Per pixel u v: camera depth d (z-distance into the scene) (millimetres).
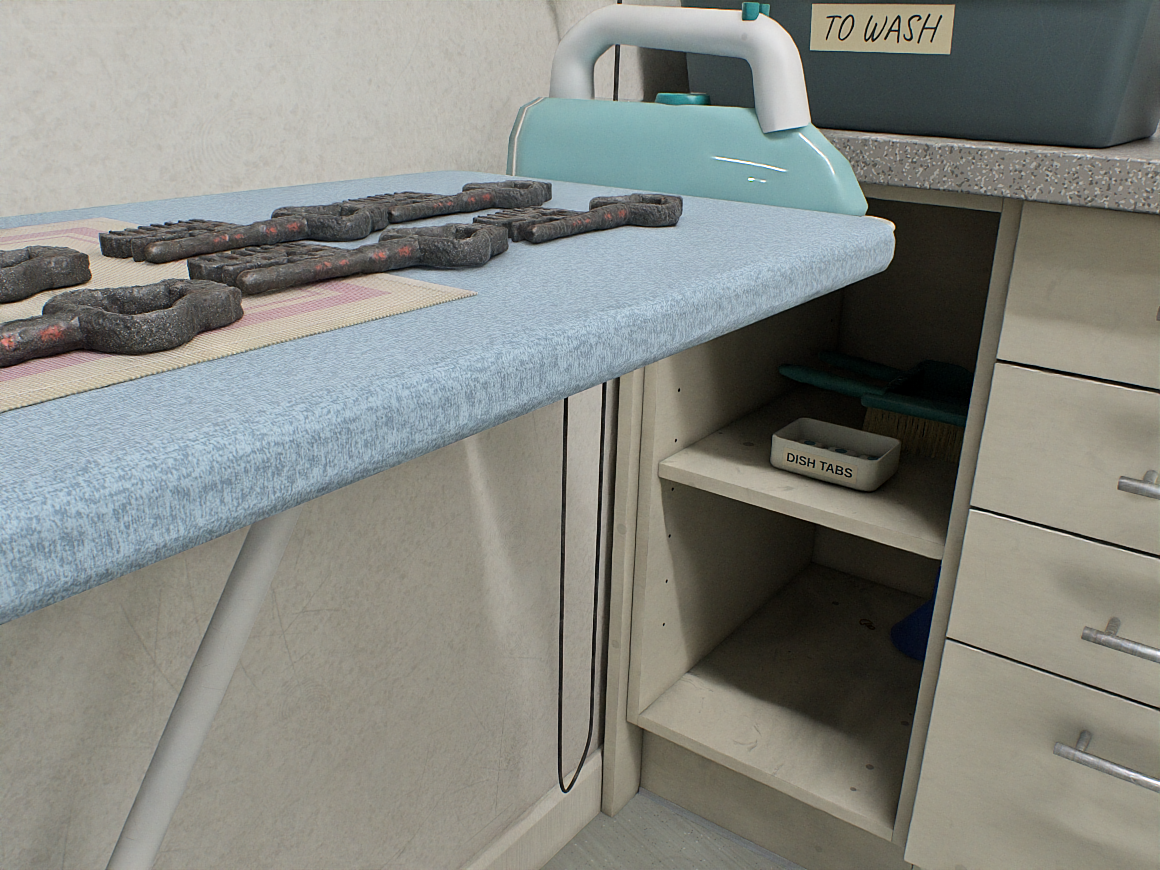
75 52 587
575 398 1104
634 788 1384
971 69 843
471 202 576
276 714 847
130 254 426
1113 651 891
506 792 1177
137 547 224
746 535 1448
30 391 260
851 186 683
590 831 1325
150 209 565
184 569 737
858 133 897
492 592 1061
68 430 237
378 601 919
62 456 221
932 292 1461
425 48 810
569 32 773
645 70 1068
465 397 305
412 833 1044
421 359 300
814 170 686
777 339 1378
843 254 530
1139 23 765
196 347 302
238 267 366
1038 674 939
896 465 1156
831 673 1394
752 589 1516
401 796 1014
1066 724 935
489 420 320
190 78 651
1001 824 1003
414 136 823
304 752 885
